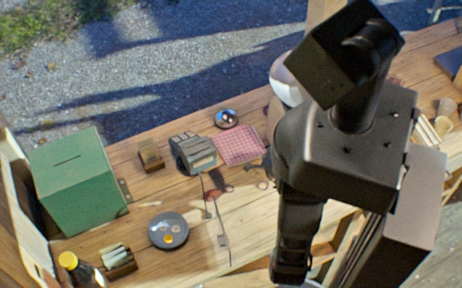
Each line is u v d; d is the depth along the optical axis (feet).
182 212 4.567
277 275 3.351
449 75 5.542
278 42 10.375
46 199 3.799
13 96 9.674
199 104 9.321
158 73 9.890
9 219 3.348
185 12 11.141
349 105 2.023
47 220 4.541
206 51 10.256
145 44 10.476
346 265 3.722
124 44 10.510
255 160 4.910
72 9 11.437
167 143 5.077
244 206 4.588
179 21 10.935
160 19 11.012
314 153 2.053
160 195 4.689
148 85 9.686
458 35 6.084
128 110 9.290
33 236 3.905
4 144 3.942
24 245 3.474
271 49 10.238
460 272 7.016
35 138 8.944
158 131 5.180
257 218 4.504
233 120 5.101
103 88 9.687
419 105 5.310
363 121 2.039
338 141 2.088
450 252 7.235
